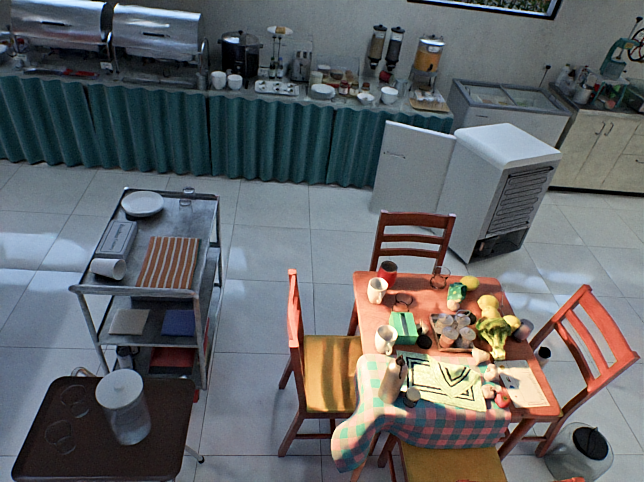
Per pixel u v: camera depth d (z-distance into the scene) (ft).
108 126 11.935
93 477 4.394
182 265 6.496
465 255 11.284
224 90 11.727
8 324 8.534
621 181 14.606
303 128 12.091
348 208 12.736
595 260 12.346
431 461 6.042
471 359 6.168
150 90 11.398
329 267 10.816
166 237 6.899
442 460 6.074
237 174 13.071
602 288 11.491
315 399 6.507
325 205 12.707
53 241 10.321
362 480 7.194
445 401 5.591
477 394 5.732
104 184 12.165
